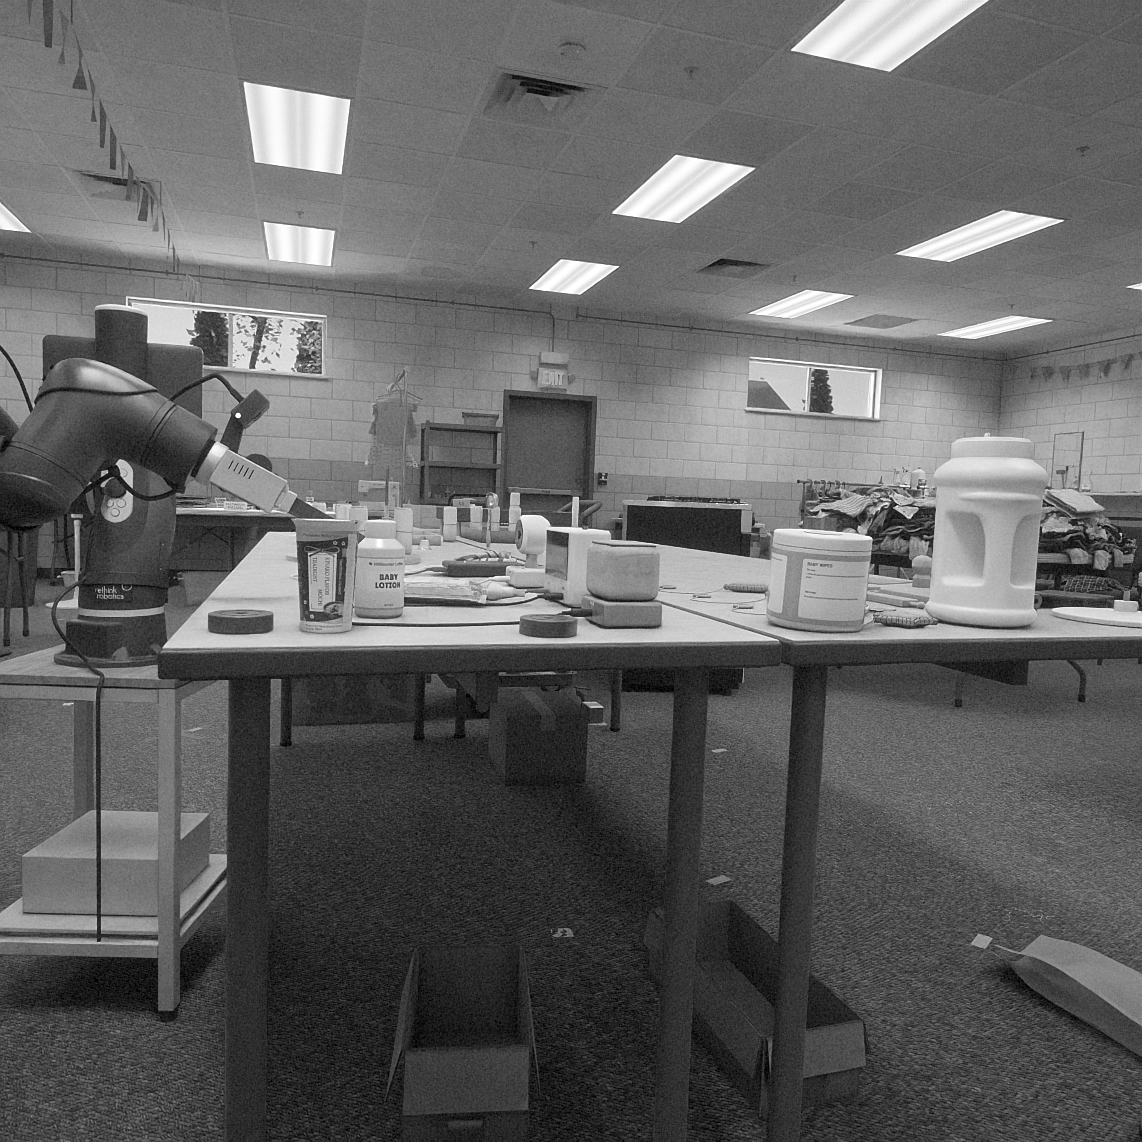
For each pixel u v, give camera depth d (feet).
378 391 29.005
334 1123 3.981
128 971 5.167
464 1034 4.656
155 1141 3.830
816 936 5.911
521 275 26.828
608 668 2.812
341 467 28.856
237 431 3.391
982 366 36.067
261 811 2.705
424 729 10.834
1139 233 20.826
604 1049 4.597
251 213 21.837
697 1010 4.640
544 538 4.444
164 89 15.229
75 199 21.263
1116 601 3.994
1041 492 3.537
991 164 17.088
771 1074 3.417
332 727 10.766
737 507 13.167
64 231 23.985
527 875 6.706
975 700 13.808
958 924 6.164
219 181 19.653
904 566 14.294
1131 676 16.535
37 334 25.967
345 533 2.769
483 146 17.167
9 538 15.397
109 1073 4.263
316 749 9.811
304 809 7.931
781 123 15.650
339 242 24.041
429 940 5.663
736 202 19.748
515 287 28.314
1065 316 29.497
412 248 24.326
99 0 12.514
